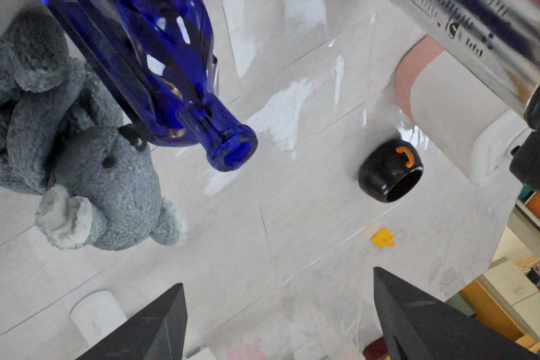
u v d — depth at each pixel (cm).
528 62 66.9
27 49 64.4
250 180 114.3
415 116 120.7
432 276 224.5
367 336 231.2
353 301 194.7
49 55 64.6
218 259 128.4
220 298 141.3
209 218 115.8
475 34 70.0
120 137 66.8
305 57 98.7
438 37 74.7
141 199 66.4
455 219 195.0
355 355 240.3
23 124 68.0
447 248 211.3
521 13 67.1
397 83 117.5
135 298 120.7
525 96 68.3
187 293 131.0
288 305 166.7
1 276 94.6
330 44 100.0
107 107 73.5
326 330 199.5
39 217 63.5
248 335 165.8
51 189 65.2
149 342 16.0
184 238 71.8
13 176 71.8
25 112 68.2
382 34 106.3
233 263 133.2
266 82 97.6
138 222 66.3
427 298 16.9
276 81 99.0
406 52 114.2
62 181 66.6
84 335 109.9
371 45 106.7
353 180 137.7
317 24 95.1
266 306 159.1
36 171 68.3
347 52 104.3
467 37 70.8
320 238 149.0
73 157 67.0
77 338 119.0
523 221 435.7
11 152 69.2
